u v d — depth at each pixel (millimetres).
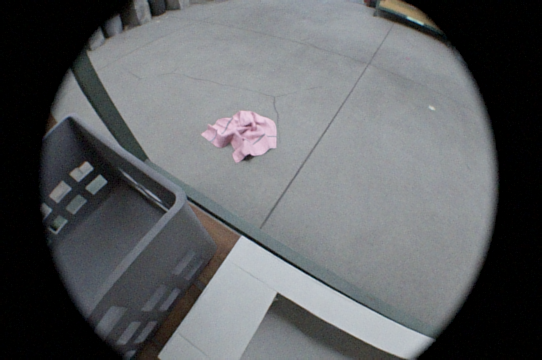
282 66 1182
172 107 938
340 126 891
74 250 347
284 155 786
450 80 1261
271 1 2130
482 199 696
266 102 972
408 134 884
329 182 721
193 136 830
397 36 1678
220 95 996
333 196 689
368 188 711
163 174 487
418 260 569
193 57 1237
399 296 514
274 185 707
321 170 750
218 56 1244
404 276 544
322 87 1065
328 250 586
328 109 957
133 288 191
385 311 334
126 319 200
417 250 587
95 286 315
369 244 598
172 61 1209
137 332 234
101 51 1386
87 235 367
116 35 1585
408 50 1491
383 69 1236
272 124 872
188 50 1301
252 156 778
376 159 789
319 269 376
